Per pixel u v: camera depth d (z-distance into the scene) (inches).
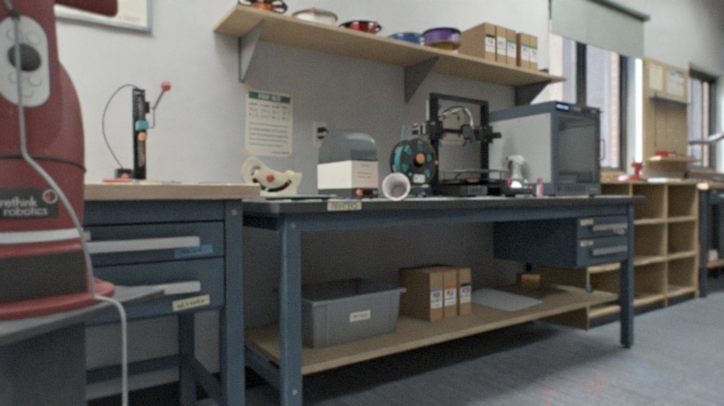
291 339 55.19
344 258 89.75
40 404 22.65
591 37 133.66
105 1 27.06
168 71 72.12
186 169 73.66
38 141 22.44
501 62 98.88
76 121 25.05
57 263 22.46
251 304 79.62
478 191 79.83
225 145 77.03
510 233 99.60
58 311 21.41
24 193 21.70
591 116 94.79
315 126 85.93
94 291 22.24
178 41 72.90
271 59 81.36
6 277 20.83
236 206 53.49
